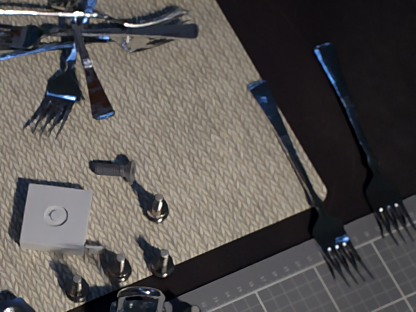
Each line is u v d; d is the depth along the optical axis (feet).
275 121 2.757
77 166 2.731
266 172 2.717
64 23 2.892
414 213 2.672
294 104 2.801
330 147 2.753
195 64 2.839
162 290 2.613
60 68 2.839
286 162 2.727
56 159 2.739
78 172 2.724
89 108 2.793
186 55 2.849
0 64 2.846
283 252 2.638
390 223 2.663
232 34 2.872
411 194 2.700
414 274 2.612
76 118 2.783
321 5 2.915
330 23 2.893
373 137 2.762
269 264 2.626
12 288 2.609
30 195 2.646
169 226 2.665
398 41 2.869
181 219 2.672
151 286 2.617
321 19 2.898
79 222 2.617
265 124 2.769
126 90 2.812
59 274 2.621
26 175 2.723
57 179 2.717
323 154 2.745
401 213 2.673
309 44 2.869
